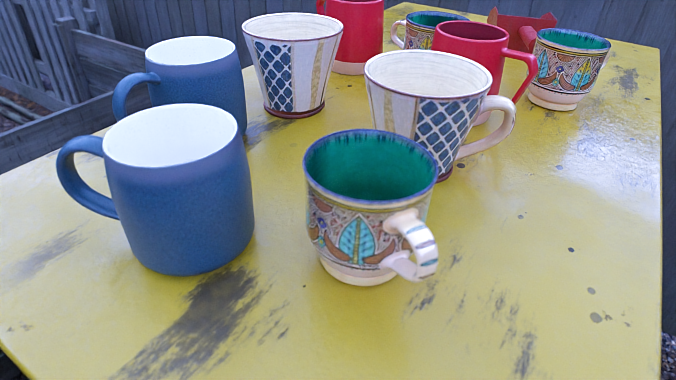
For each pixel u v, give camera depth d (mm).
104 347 249
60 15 2550
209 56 444
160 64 369
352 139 301
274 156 426
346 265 268
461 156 400
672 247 1555
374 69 387
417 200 243
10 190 369
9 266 297
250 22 480
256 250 318
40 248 313
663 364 1657
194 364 242
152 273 297
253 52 452
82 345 249
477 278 301
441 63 406
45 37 2791
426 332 264
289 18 510
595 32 1366
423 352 253
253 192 377
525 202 375
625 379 240
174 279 293
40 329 257
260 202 365
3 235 323
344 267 272
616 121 514
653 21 1264
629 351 255
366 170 317
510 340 260
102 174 393
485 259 317
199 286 289
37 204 355
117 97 357
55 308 270
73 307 271
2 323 259
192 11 2346
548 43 491
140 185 242
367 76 350
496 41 432
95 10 2412
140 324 263
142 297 280
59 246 315
